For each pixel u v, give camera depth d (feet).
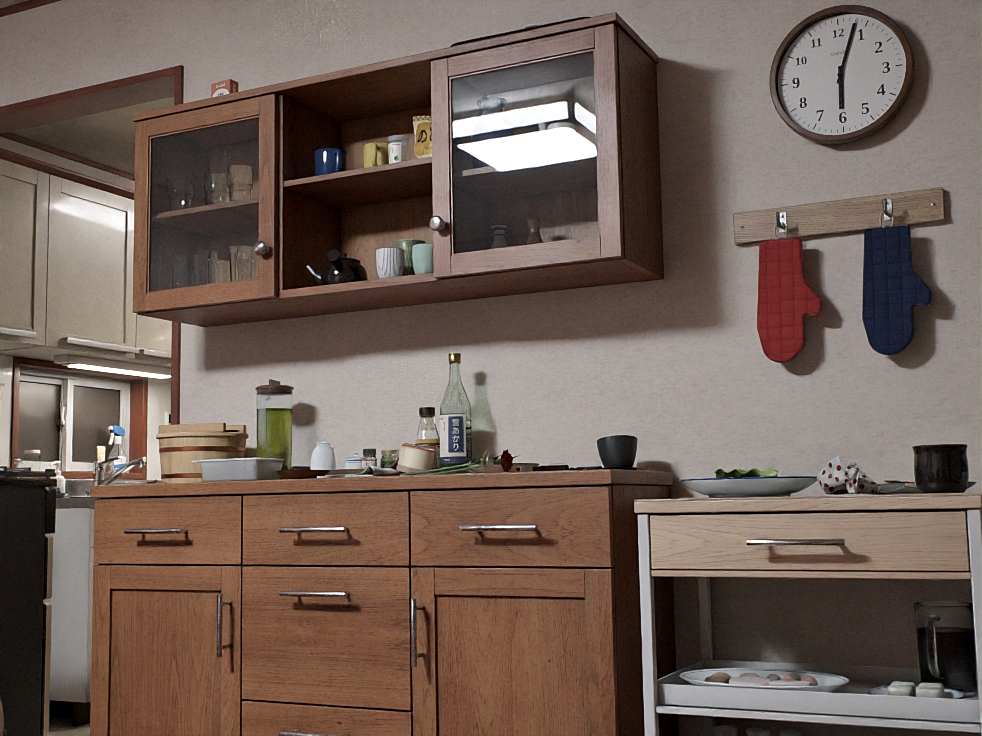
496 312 9.450
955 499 6.445
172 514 9.024
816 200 8.404
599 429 8.967
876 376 8.108
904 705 6.548
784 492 7.499
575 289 9.165
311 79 9.299
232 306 9.655
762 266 8.338
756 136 8.643
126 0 11.578
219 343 10.662
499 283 8.874
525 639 7.669
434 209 8.703
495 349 9.423
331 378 10.090
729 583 8.419
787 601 8.228
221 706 8.652
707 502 7.051
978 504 6.391
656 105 8.953
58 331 15.494
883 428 8.055
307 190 9.550
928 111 8.122
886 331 7.923
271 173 9.403
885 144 8.229
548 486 7.838
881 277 7.971
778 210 8.451
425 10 10.023
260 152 9.472
